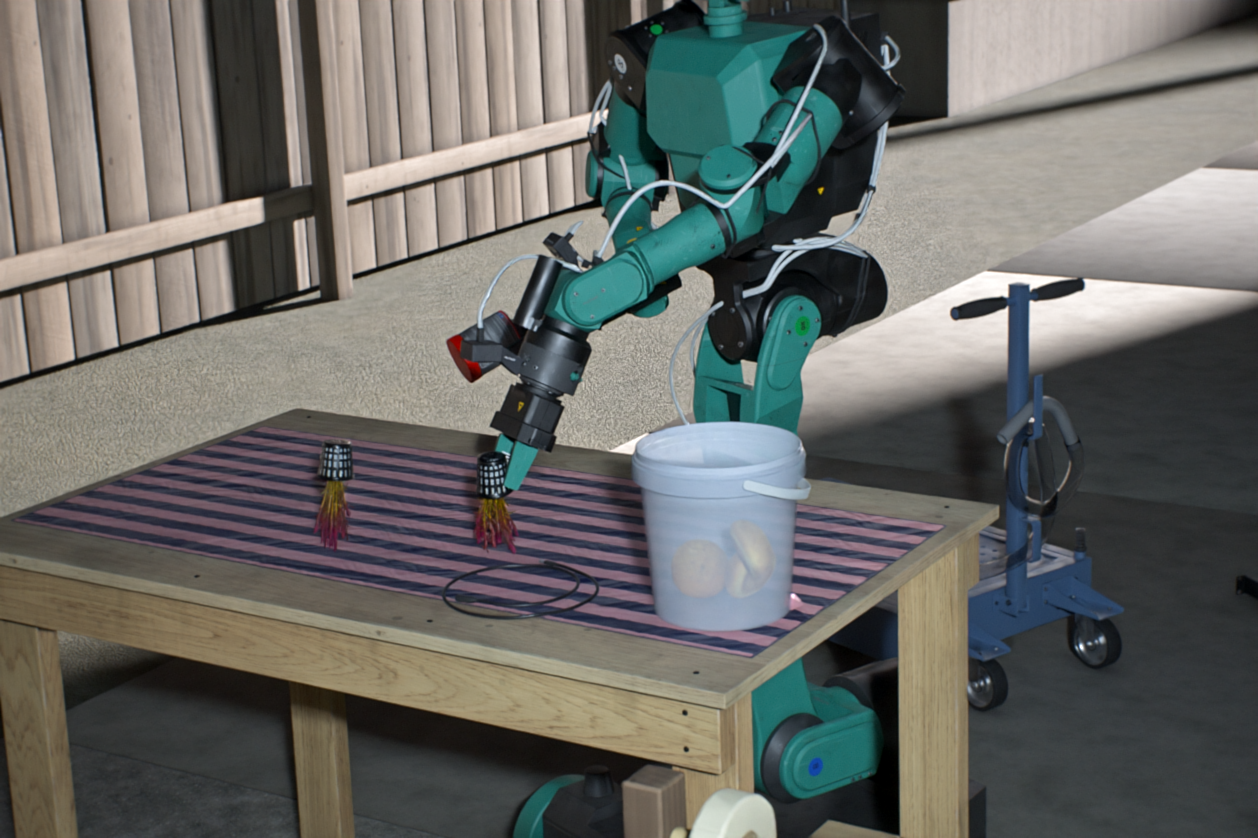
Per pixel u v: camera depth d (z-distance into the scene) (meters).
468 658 2.746
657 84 3.372
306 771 3.857
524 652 2.677
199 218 8.021
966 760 3.198
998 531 5.000
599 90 10.181
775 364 3.410
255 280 8.373
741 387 3.454
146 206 7.860
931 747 3.187
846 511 3.141
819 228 3.420
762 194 3.027
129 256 7.753
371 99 8.830
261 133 8.334
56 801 3.280
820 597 2.815
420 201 9.161
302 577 2.967
